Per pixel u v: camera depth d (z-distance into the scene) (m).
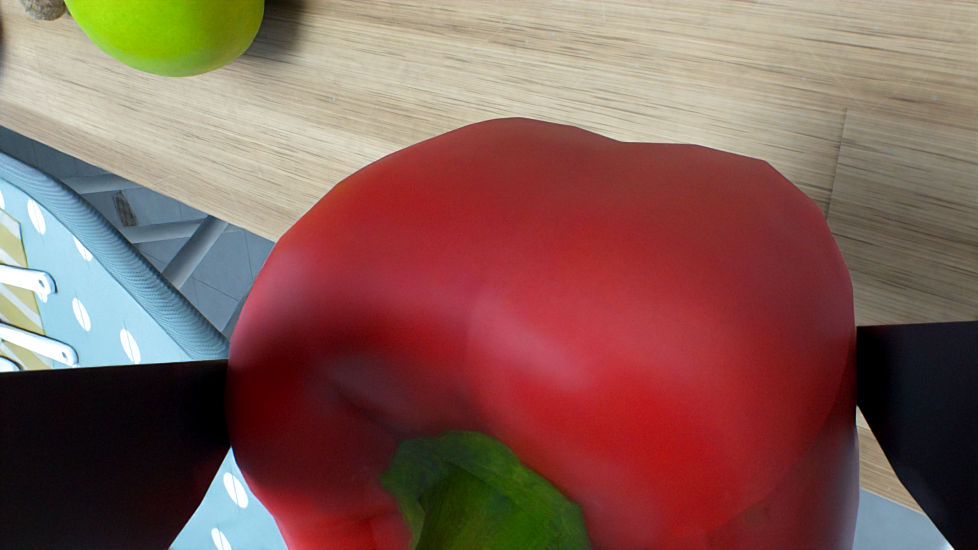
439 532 0.094
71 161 2.670
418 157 0.096
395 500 0.104
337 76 0.306
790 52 0.199
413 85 0.283
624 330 0.075
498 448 0.089
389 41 0.282
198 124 0.378
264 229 0.375
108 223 0.605
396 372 0.086
